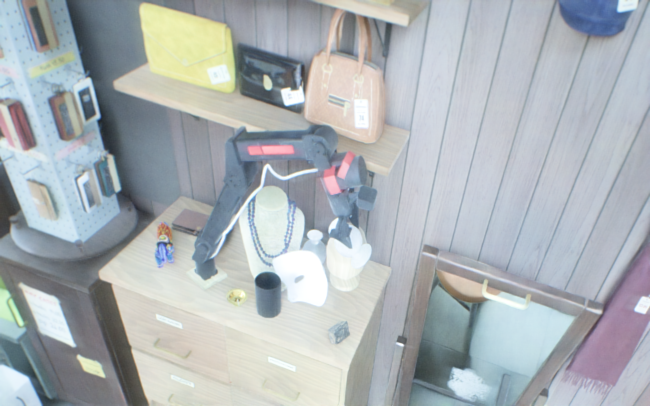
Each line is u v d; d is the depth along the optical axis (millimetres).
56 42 1301
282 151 1177
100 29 1482
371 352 1855
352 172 1163
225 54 1301
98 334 1745
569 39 1139
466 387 1559
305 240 1650
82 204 1552
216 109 1301
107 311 1728
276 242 1470
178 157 1687
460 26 1191
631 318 1437
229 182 1247
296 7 1279
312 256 1469
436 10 1186
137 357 1716
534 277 1544
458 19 1183
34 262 1638
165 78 1377
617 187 1304
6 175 1569
